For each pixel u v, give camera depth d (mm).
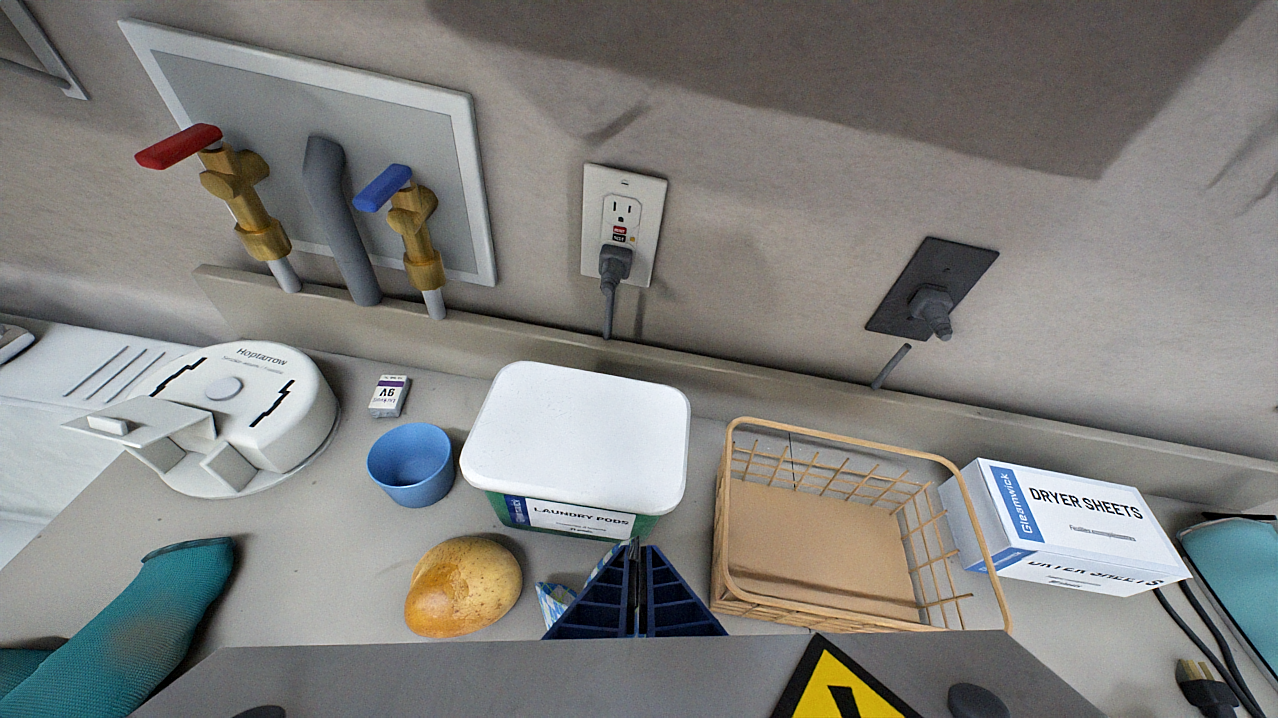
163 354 532
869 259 423
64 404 476
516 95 342
